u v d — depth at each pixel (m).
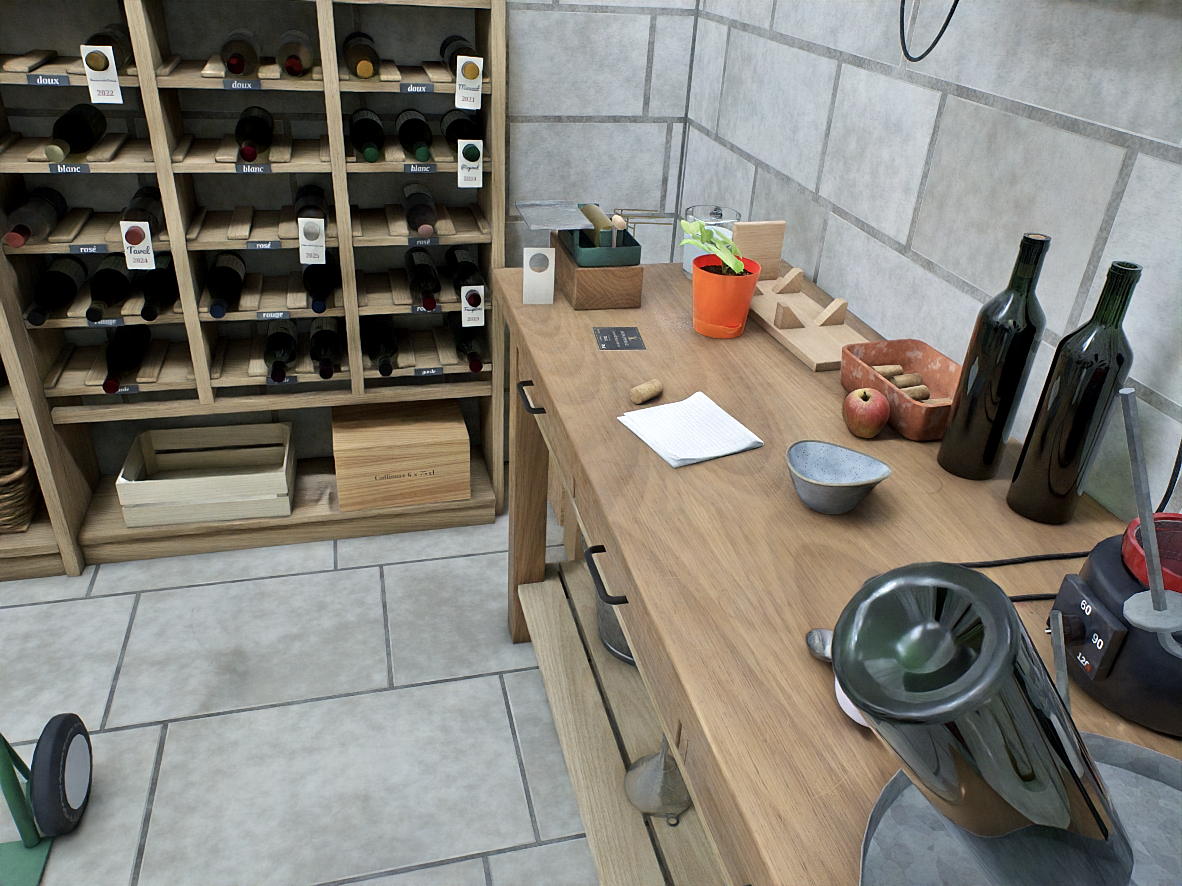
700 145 2.274
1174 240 0.993
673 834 1.461
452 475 2.356
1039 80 1.164
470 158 1.931
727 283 1.417
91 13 1.927
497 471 2.432
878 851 0.662
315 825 1.637
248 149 1.819
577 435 1.175
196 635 2.037
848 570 0.957
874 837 0.670
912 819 0.688
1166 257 1.004
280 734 1.809
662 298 1.620
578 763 1.572
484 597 2.200
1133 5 1.022
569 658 1.792
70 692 1.877
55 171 1.821
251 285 2.166
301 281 2.207
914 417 1.186
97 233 1.965
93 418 2.094
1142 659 0.764
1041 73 1.160
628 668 1.777
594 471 1.101
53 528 2.113
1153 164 1.012
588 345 1.425
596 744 1.610
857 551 0.987
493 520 2.460
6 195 1.918
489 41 1.924
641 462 1.125
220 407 2.155
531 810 1.688
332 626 2.084
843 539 1.006
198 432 2.401
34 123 2.001
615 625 1.750
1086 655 0.796
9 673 1.914
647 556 0.959
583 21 2.173
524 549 1.935
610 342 1.438
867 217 1.568
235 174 2.150
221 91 2.058
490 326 2.251
